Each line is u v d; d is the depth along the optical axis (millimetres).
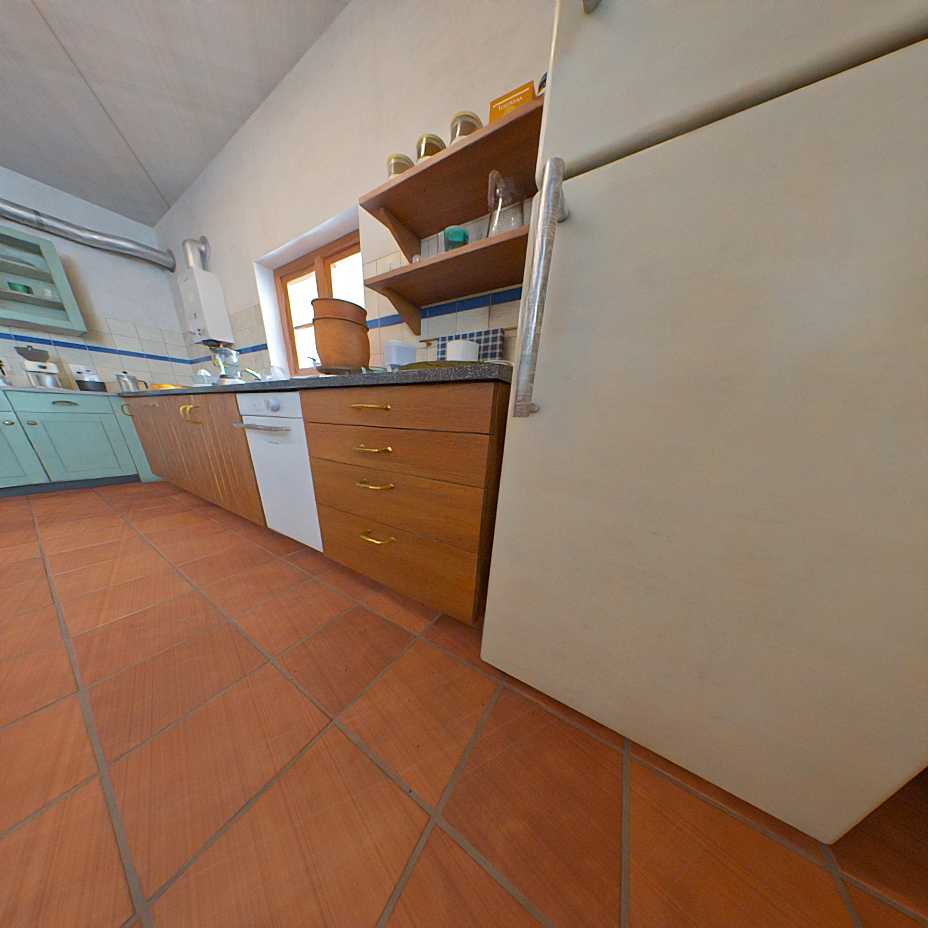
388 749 487
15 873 345
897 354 235
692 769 439
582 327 349
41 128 1453
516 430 434
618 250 311
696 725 416
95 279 2065
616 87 277
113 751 469
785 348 267
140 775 440
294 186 1335
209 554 1118
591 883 353
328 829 390
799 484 288
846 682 312
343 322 1078
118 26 1052
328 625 768
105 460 1951
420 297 1067
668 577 378
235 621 769
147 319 2319
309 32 1049
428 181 806
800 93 225
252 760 464
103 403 1881
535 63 762
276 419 910
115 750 471
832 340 251
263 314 1775
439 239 1038
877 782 323
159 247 2265
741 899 345
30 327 1848
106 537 1232
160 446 1758
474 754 485
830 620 305
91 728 503
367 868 358
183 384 2593
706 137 256
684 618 382
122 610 794
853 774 332
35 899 327
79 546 1145
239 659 652
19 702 541
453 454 560
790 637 327
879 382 244
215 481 1386
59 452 1784
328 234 1392
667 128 270
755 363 280
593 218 314
